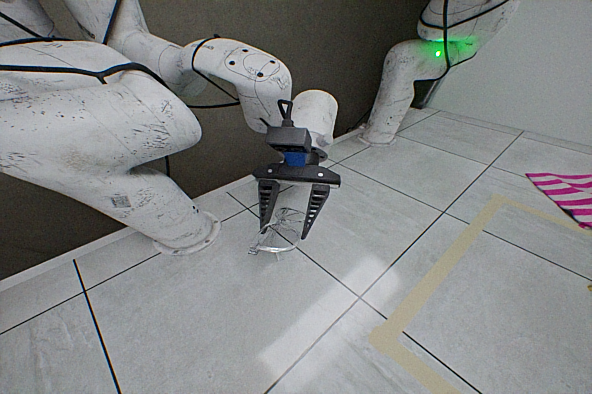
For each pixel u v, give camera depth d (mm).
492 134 718
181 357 262
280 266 354
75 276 339
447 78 791
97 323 289
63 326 286
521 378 250
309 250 377
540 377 250
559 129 682
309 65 1264
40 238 1017
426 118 815
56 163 165
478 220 431
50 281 332
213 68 239
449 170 561
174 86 303
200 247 370
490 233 407
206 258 364
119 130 180
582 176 527
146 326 287
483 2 325
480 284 333
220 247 380
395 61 447
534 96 670
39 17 261
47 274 341
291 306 307
